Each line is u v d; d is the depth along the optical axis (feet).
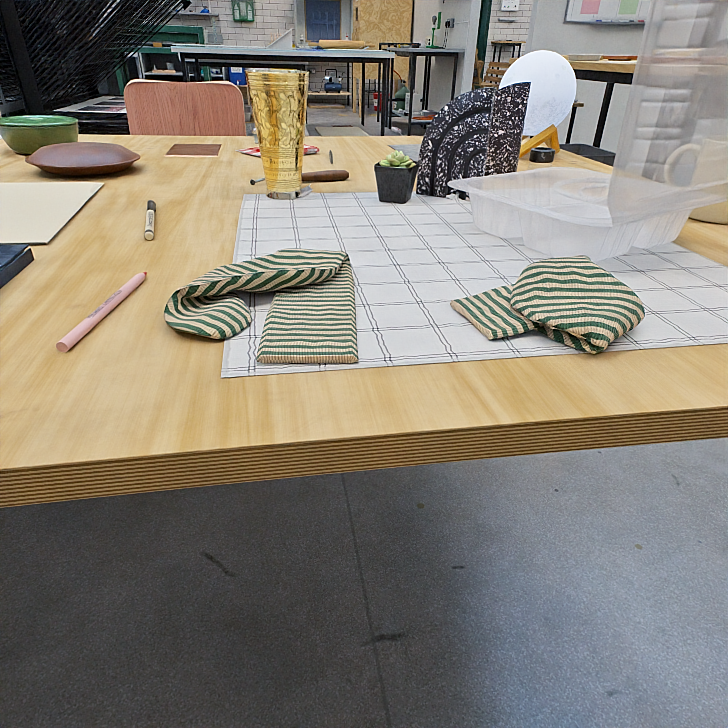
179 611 3.427
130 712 2.926
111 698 2.986
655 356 1.332
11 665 3.140
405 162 2.548
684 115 9.846
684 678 3.144
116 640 3.264
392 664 3.158
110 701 2.973
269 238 2.080
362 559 3.786
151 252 1.919
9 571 3.675
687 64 6.165
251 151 3.658
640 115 16.001
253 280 1.499
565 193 2.742
